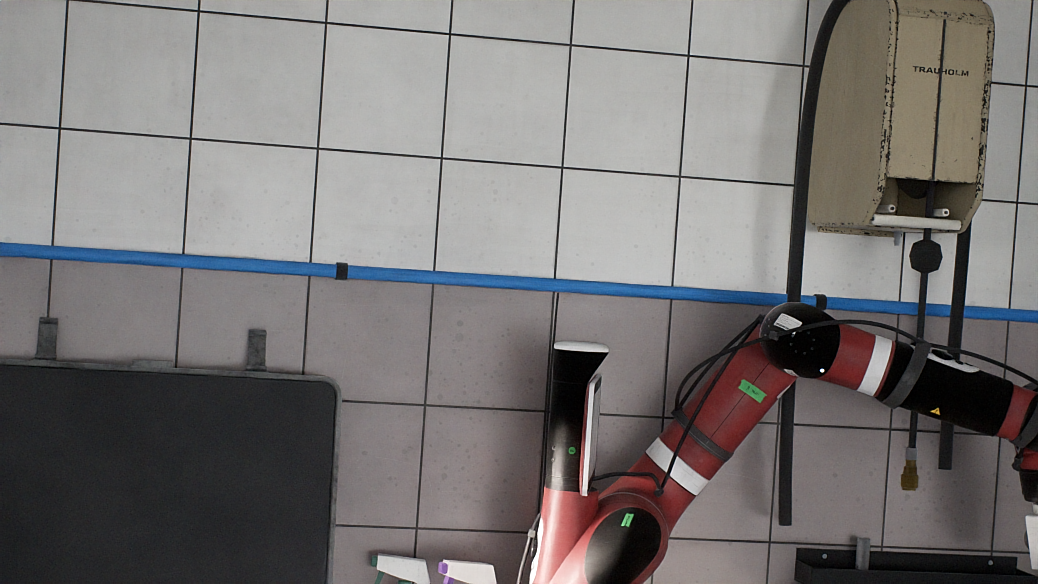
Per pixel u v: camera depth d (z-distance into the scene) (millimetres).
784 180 3325
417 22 3192
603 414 3276
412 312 3206
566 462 2927
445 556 3231
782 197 3326
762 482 3336
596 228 3263
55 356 3034
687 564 3314
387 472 3207
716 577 3325
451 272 3183
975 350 3404
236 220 3145
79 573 3003
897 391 2911
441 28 3200
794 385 3174
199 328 3139
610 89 3260
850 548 3371
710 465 3101
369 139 3183
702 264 3302
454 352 3222
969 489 3411
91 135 3096
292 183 3161
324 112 3167
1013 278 3414
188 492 3047
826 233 3343
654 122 3277
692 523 3313
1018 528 3431
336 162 3174
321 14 3161
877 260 3363
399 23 3186
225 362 3149
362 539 3203
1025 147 3410
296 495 3080
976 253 3399
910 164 3004
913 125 3003
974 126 3023
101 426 3028
